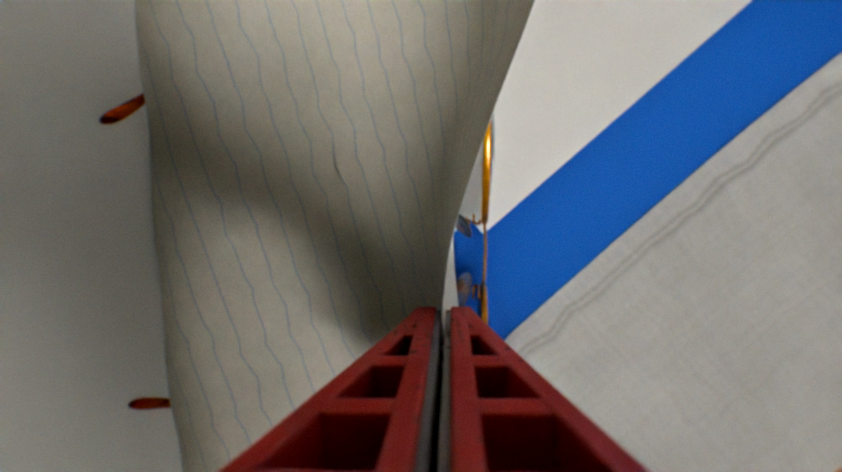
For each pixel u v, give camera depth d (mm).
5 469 210
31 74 190
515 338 196
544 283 195
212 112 151
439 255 169
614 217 192
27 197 195
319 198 171
